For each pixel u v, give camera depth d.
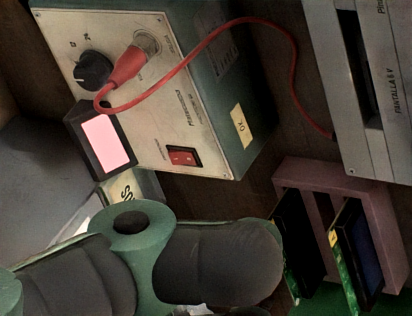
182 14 0.786
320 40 0.763
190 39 0.796
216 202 1.031
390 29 0.726
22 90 1.061
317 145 0.910
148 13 0.782
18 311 0.145
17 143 1.056
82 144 0.885
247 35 0.854
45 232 0.949
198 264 0.154
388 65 0.748
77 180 0.990
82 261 0.152
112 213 0.161
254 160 0.962
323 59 0.773
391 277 0.932
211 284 0.154
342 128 0.811
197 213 1.058
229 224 0.157
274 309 1.105
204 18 0.807
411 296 0.967
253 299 0.155
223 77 0.833
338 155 0.905
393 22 0.721
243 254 0.153
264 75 0.884
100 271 0.152
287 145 0.928
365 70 0.783
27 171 1.020
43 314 0.147
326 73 0.781
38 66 1.023
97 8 0.808
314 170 0.912
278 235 0.160
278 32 0.845
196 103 0.823
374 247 0.918
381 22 0.726
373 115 0.808
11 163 1.036
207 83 0.818
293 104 0.891
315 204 0.915
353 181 0.889
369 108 0.803
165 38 0.791
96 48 0.837
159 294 0.157
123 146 0.897
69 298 0.149
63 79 1.018
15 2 0.976
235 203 1.018
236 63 0.845
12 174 1.023
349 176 0.895
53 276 0.149
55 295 0.148
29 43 1.006
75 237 0.157
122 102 0.866
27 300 0.147
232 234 0.155
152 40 0.796
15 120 1.086
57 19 0.836
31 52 1.014
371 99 0.799
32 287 0.148
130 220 0.158
